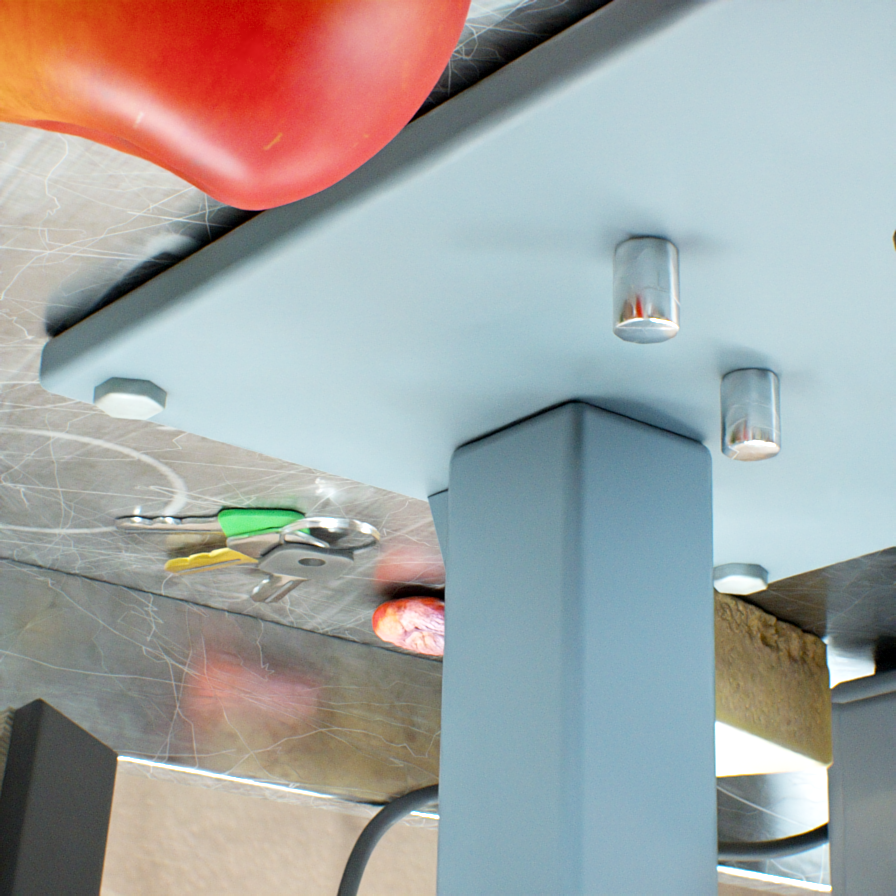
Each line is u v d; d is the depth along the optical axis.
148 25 0.247
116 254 0.432
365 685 0.682
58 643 0.619
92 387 0.464
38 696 0.611
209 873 0.674
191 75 0.249
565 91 0.345
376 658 0.688
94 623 0.628
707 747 0.456
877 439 0.478
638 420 0.472
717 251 0.395
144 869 0.660
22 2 0.248
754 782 0.778
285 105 0.254
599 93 0.344
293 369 0.452
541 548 0.455
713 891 0.446
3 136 0.388
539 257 0.400
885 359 0.438
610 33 0.337
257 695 0.656
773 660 0.637
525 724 0.445
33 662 0.612
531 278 0.408
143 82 0.250
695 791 0.450
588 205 0.380
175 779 0.644
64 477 0.553
